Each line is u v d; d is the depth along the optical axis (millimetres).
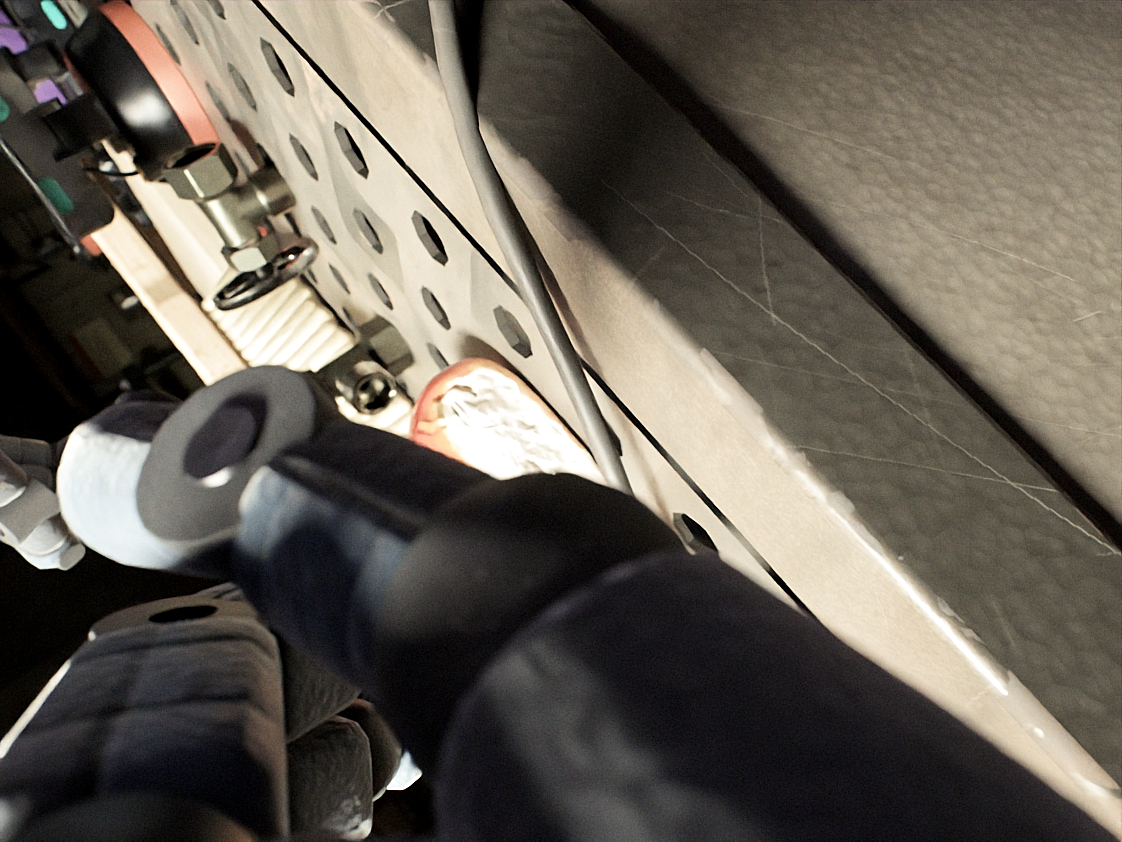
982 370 159
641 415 178
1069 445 155
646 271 150
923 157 178
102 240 420
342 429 56
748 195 160
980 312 164
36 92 696
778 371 146
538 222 159
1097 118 192
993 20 199
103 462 63
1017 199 177
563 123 160
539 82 163
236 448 57
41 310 2814
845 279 157
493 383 223
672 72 175
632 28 178
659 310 148
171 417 62
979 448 147
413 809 2414
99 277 2894
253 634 67
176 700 52
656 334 149
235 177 297
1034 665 133
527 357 218
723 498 171
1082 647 136
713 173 161
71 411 2701
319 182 273
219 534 53
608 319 161
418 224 224
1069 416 158
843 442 143
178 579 2560
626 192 156
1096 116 192
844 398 146
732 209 158
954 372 157
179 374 2809
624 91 165
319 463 53
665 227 154
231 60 266
